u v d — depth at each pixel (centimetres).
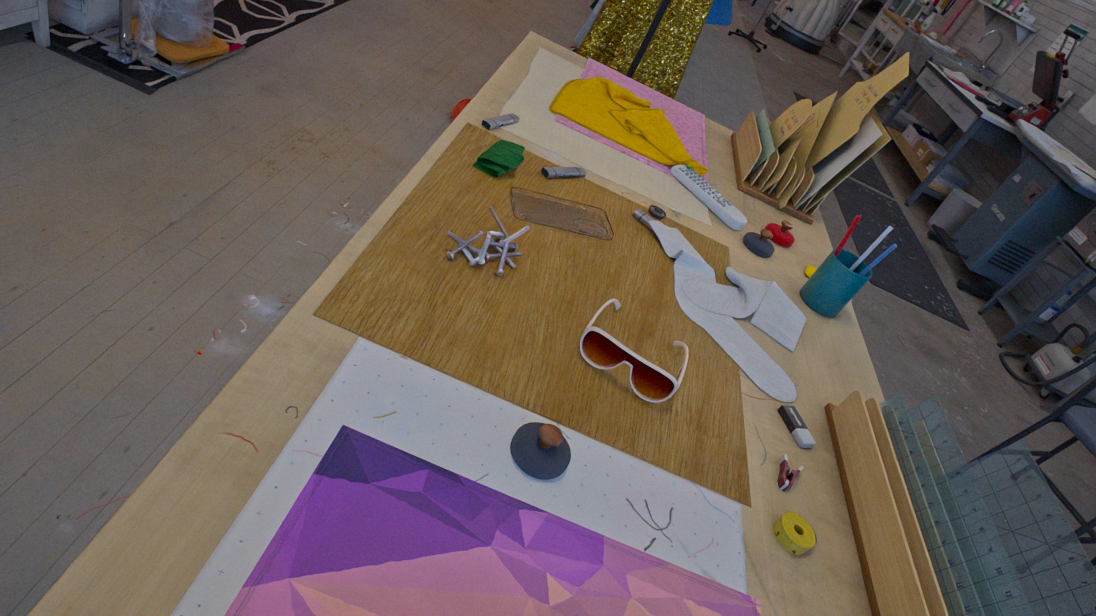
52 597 41.7
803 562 69.3
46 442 135.4
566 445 66.0
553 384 74.1
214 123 238.4
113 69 237.4
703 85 540.3
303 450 56.0
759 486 75.3
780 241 127.8
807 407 91.0
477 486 60.2
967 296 418.5
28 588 116.3
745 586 64.0
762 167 140.4
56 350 150.9
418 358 68.9
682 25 310.4
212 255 191.2
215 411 55.5
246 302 183.3
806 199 141.3
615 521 63.5
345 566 50.2
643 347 86.0
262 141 241.9
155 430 146.3
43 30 228.0
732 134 166.2
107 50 227.8
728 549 66.6
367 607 48.6
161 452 143.3
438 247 84.4
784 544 69.6
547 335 80.0
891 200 508.5
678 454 73.8
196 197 206.3
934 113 658.6
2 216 172.2
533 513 60.4
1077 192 366.8
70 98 217.3
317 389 61.2
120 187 196.6
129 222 187.9
